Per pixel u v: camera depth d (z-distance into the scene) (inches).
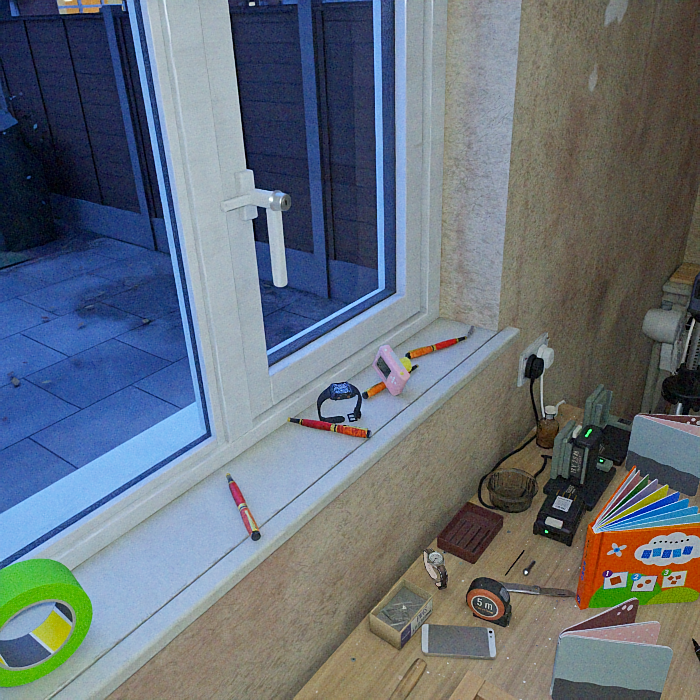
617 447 61.35
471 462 57.88
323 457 40.58
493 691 39.93
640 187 78.10
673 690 40.82
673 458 55.97
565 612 46.23
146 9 29.16
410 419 43.89
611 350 87.50
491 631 44.72
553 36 48.73
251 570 33.72
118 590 31.89
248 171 35.84
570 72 52.93
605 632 38.07
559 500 53.47
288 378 44.16
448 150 51.03
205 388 38.42
